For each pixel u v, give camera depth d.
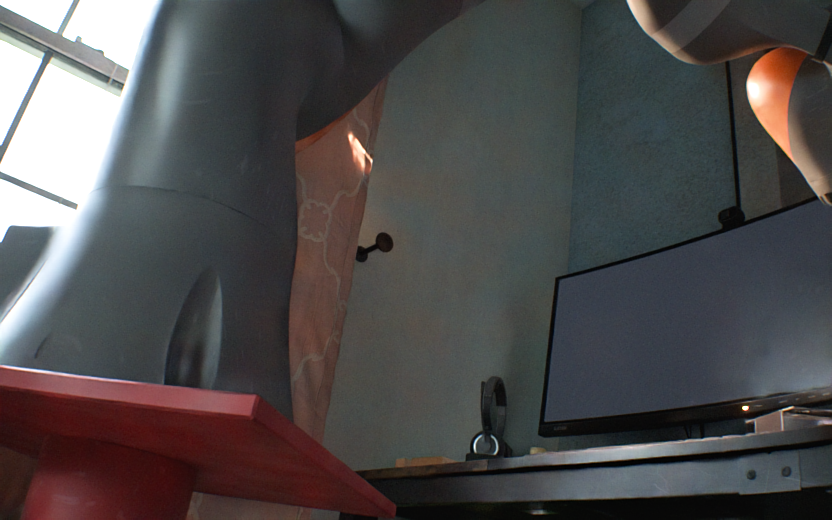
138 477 0.452
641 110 2.012
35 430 0.465
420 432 1.533
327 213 1.388
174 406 0.331
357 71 0.692
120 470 0.448
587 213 2.024
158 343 0.432
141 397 0.335
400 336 1.570
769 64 0.842
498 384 1.415
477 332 1.718
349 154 1.460
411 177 1.723
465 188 1.831
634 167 1.947
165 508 0.462
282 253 0.545
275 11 0.555
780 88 0.821
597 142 2.108
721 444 0.733
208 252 0.486
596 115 2.160
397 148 1.720
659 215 1.811
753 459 0.711
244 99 0.531
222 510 1.127
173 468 0.472
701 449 0.749
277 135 0.548
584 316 1.537
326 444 1.386
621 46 2.191
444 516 1.341
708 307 1.310
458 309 1.700
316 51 0.596
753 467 0.707
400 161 1.715
